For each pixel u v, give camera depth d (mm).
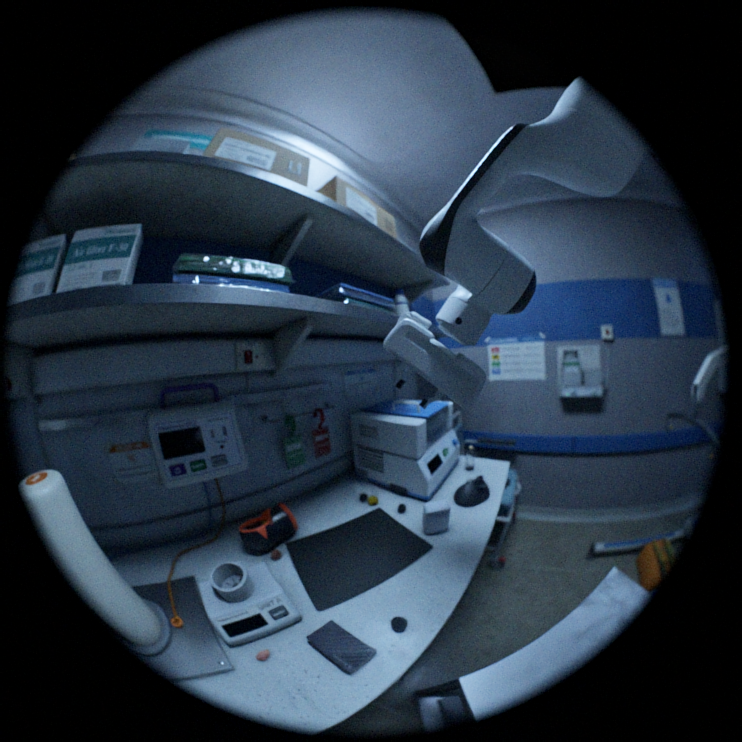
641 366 487
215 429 363
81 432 144
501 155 99
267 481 563
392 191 1106
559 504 892
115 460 218
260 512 510
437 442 671
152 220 228
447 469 661
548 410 1034
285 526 395
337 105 396
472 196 157
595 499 669
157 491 298
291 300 345
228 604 137
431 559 324
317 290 745
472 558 295
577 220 646
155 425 263
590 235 611
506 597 475
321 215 448
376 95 341
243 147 232
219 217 345
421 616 179
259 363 526
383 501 585
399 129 567
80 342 151
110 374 219
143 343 312
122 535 152
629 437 530
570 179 68
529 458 1120
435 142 633
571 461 881
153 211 205
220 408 383
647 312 397
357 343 830
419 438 562
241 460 391
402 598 230
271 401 600
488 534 353
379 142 671
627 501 426
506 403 1254
